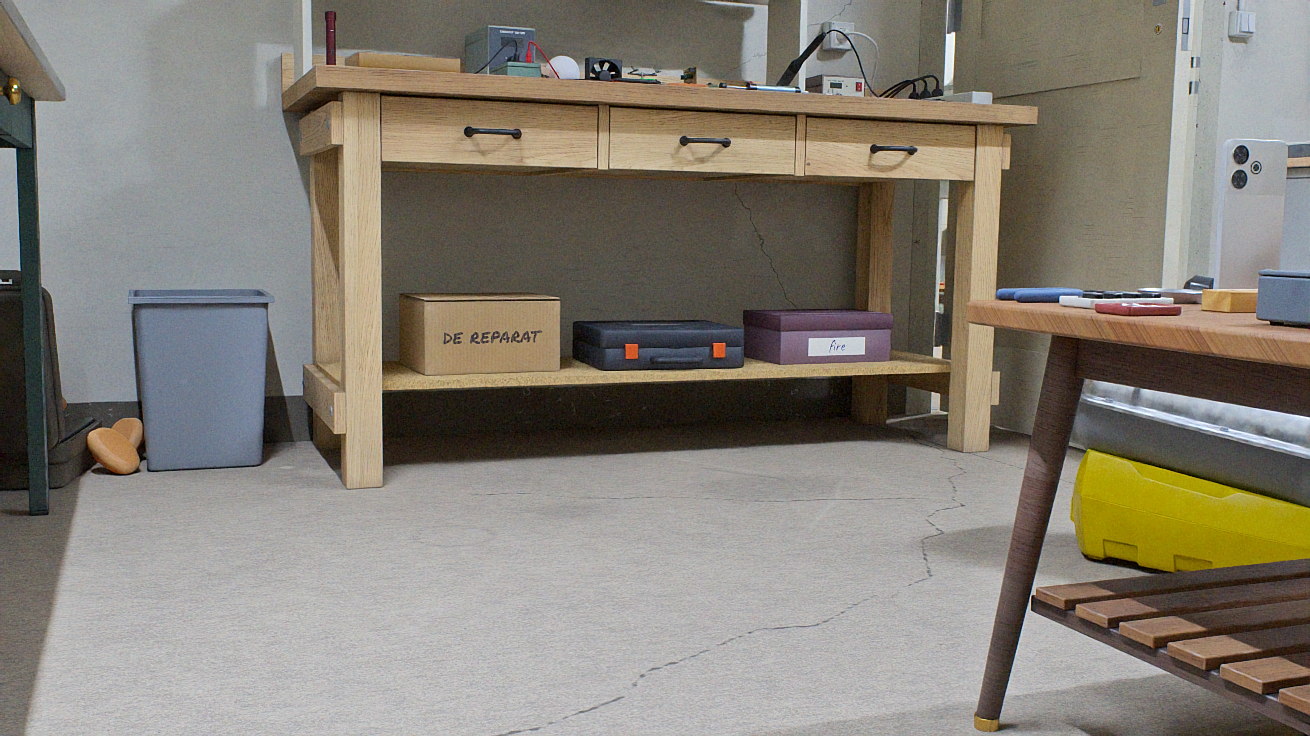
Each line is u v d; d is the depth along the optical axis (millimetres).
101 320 2837
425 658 1546
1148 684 1499
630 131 2634
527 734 1323
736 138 2722
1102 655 1598
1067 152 3088
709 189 3335
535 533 2173
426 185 3066
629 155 2639
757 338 3093
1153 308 1130
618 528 2218
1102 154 2966
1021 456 2985
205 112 2869
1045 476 1302
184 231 2880
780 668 1532
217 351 2642
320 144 2559
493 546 2082
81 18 2758
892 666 1546
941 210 5881
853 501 2467
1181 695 1465
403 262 3066
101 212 2814
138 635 1613
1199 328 1015
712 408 3406
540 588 1848
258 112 2910
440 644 1598
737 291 3396
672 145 2671
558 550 2063
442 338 2679
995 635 1340
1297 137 4050
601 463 2812
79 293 2815
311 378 2793
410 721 1352
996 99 3364
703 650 1592
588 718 1368
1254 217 1323
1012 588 1325
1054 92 3131
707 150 2701
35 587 1812
